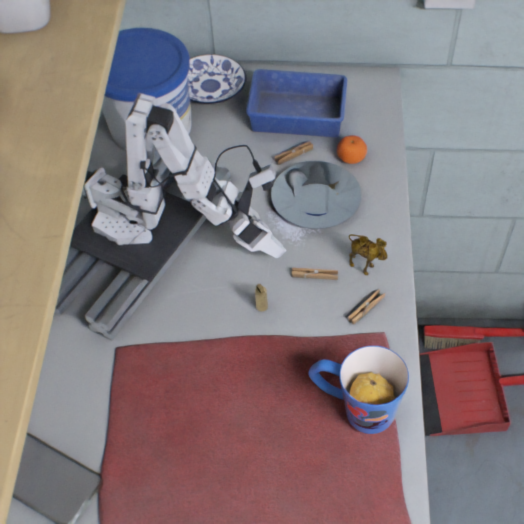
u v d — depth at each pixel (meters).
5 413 0.658
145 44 1.358
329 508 1.071
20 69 0.886
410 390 1.174
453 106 1.651
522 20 1.478
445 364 2.229
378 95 1.518
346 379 1.096
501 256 2.072
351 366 1.092
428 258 2.080
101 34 0.922
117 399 1.149
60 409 1.142
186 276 1.276
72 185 0.795
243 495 1.078
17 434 0.649
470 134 1.716
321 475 1.096
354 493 1.083
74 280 1.225
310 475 1.096
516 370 2.229
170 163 1.098
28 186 0.793
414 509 1.076
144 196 1.166
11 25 0.908
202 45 1.526
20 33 0.919
